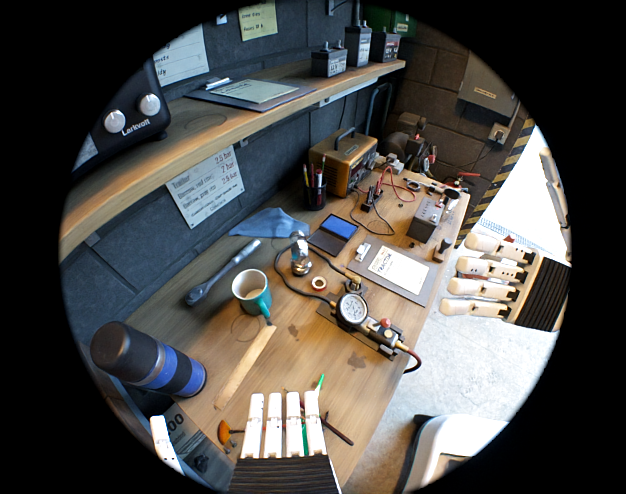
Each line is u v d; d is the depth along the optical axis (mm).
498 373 1126
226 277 617
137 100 222
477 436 664
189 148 268
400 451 932
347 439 364
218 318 544
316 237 705
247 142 617
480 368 1152
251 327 532
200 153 278
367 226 740
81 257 390
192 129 304
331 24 641
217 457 755
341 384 458
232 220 735
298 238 555
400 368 476
